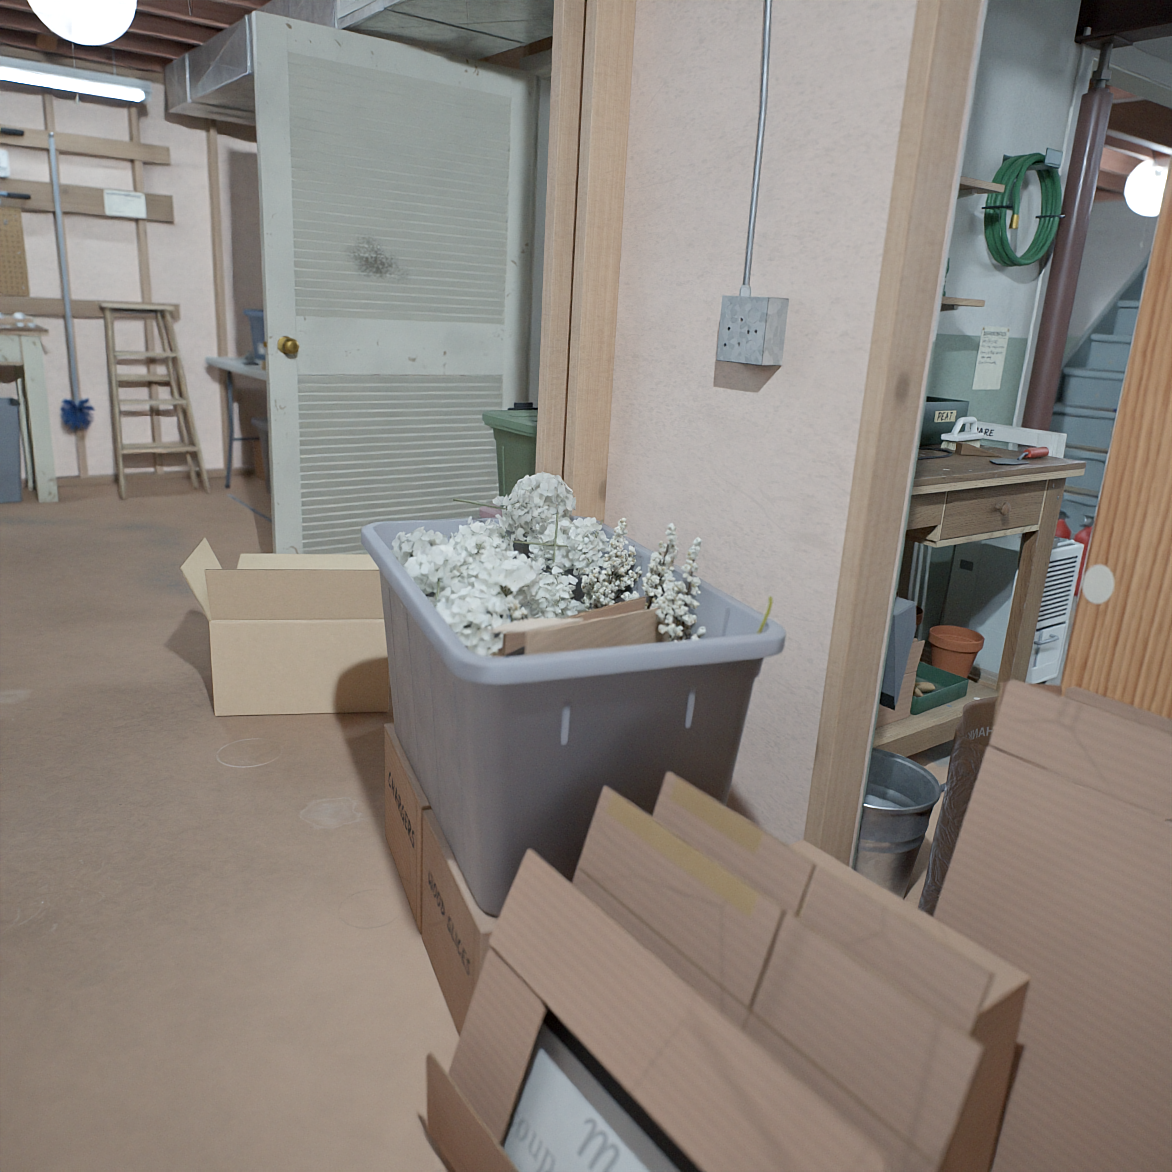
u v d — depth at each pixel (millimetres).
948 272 2858
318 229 3302
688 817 1243
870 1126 930
